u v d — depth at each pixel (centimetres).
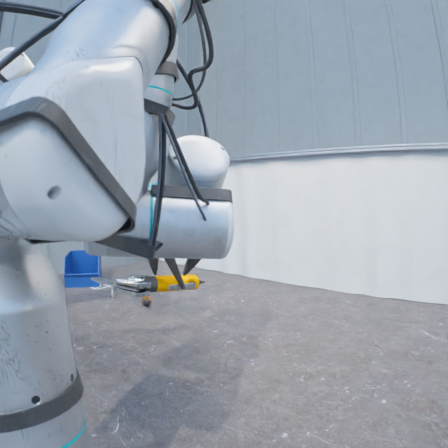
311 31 221.8
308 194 141.1
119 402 57.8
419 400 52.8
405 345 78.1
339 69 212.2
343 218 130.8
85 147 18.8
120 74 22.3
